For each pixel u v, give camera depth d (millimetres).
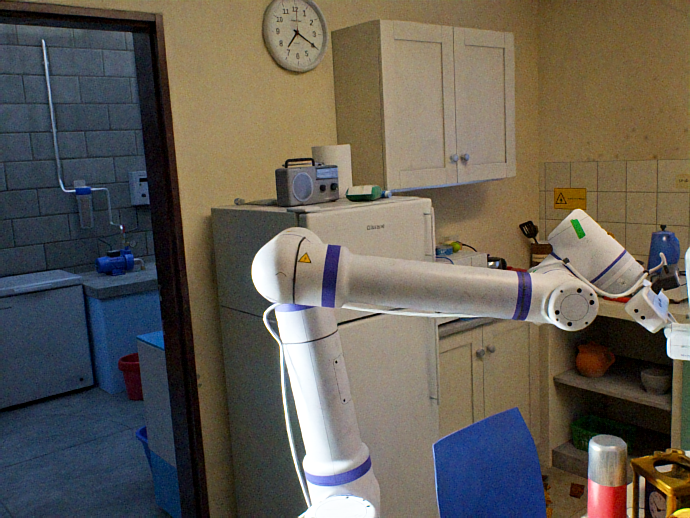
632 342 3579
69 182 5319
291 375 1543
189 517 2735
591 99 3556
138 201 5584
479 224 3573
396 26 2670
